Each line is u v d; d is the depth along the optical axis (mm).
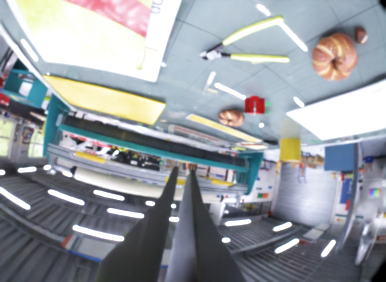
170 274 67
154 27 220
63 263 1504
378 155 1846
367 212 1707
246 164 1272
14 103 3293
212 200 1200
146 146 1001
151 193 1046
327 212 3889
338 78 151
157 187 1080
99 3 159
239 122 521
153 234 50
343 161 1765
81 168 920
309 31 138
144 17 195
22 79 1332
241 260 3072
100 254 1602
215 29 216
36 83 1238
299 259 2495
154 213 60
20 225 1547
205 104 541
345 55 102
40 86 1350
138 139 982
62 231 2566
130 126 1213
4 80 1697
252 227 5954
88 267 1775
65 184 6371
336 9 65
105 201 5306
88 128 877
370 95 133
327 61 142
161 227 54
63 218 3201
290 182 6727
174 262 68
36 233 1712
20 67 1187
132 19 200
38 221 2296
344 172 1701
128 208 6119
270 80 309
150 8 176
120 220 4782
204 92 433
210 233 57
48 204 3570
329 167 2099
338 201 3546
